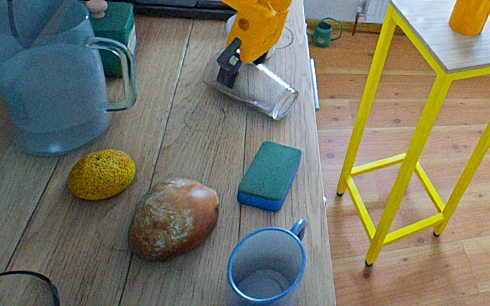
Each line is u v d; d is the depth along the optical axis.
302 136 0.726
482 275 1.510
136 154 0.615
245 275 0.514
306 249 0.570
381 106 2.094
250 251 0.493
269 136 0.707
